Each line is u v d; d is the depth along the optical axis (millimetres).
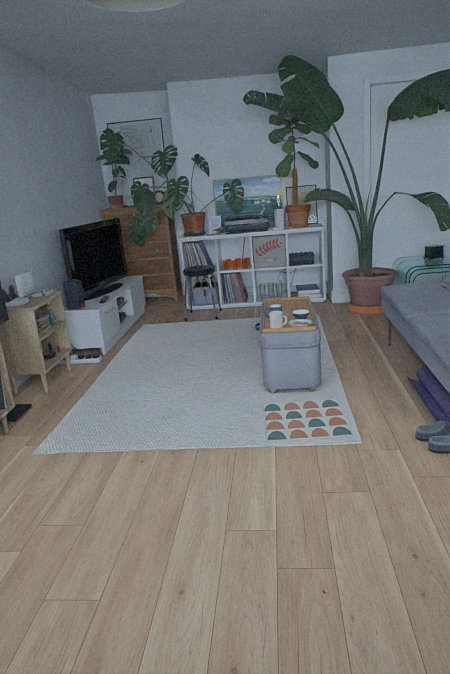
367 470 2254
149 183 5643
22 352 3364
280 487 2190
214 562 1797
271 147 5145
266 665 1402
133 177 5671
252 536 1908
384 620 1507
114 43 3701
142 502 2175
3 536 2039
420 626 1476
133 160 5630
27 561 1887
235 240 5463
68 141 4824
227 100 5049
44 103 4353
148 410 3041
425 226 4807
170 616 1590
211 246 5506
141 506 2148
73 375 3758
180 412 2978
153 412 3010
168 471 2391
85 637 1543
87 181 5259
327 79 4541
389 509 1987
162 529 1993
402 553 1758
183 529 1982
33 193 4058
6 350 3371
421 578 1645
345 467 2292
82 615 1624
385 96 4504
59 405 3249
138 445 2638
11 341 3347
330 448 2459
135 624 1572
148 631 1543
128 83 5032
